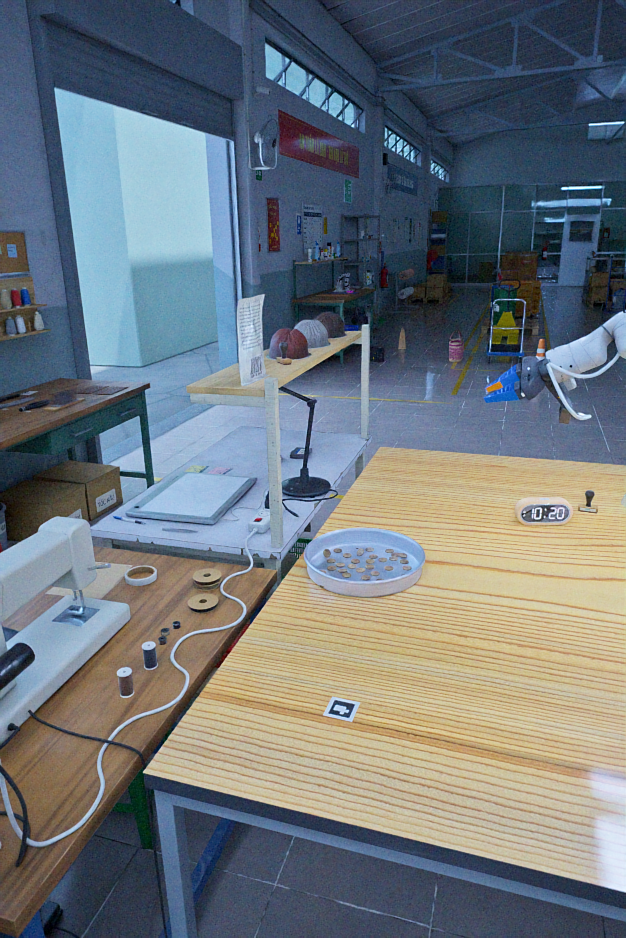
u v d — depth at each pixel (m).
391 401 7.077
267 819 1.089
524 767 1.125
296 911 1.756
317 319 2.739
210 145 6.803
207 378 1.999
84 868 1.886
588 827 1.010
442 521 2.089
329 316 2.741
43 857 1.053
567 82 18.342
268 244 8.050
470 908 1.756
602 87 20.307
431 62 13.300
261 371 1.984
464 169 24.893
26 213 4.179
